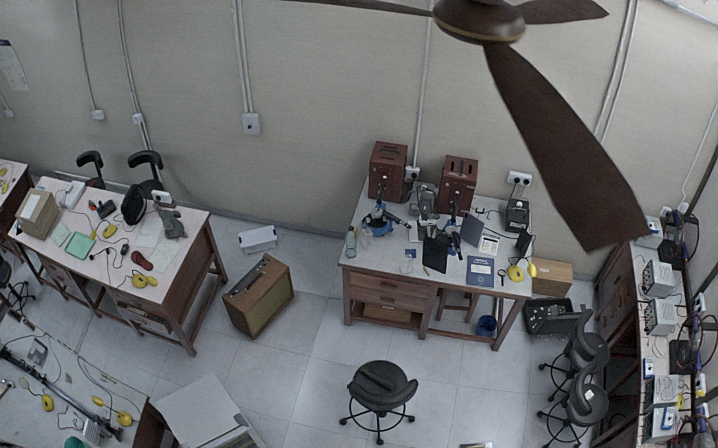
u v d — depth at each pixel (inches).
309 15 114.51
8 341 96.40
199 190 175.92
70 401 86.09
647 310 114.58
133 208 131.97
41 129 170.29
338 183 157.81
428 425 130.06
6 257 159.06
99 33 125.78
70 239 127.19
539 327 141.41
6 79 148.82
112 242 128.41
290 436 125.92
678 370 98.81
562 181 23.52
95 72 139.71
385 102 130.69
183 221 135.47
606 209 21.81
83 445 80.38
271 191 167.58
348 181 156.19
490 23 32.40
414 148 139.88
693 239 123.05
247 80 132.81
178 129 154.10
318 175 157.01
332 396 135.96
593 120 118.35
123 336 143.38
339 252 173.99
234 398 133.02
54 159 184.91
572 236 152.30
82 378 95.23
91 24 122.66
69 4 115.60
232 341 146.91
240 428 95.06
